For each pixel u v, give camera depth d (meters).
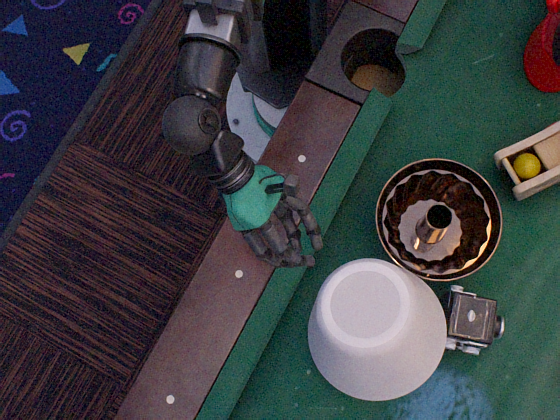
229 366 1.102
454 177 1.139
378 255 1.178
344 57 1.286
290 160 1.192
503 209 1.186
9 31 2.235
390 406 1.108
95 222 2.031
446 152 1.222
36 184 2.075
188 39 0.776
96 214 2.038
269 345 1.148
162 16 2.212
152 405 1.092
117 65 2.170
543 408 1.092
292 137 1.204
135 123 2.112
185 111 0.746
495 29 1.283
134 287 1.968
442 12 1.300
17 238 2.034
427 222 1.084
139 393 1.099
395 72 1.436
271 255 0.873
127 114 2.123
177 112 0.747
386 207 1.131
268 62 1.909
